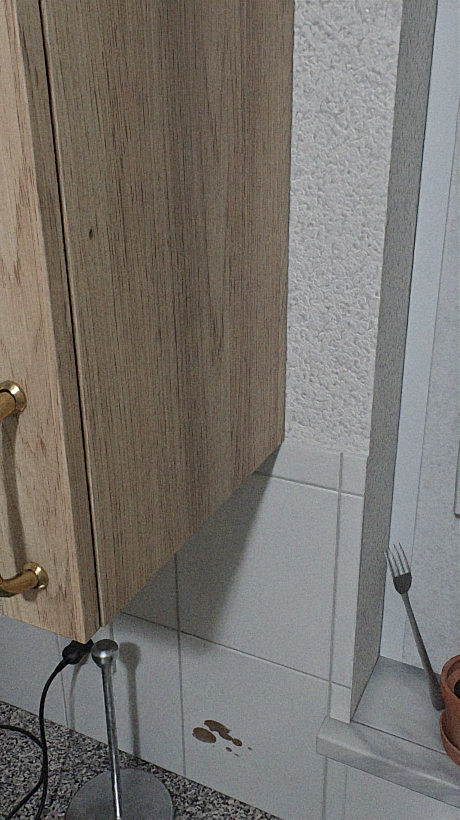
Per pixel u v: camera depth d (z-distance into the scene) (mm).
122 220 455
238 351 642
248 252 628
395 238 704
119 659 1024
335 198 674
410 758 835
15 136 378
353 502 770
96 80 411
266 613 877
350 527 782
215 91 533
